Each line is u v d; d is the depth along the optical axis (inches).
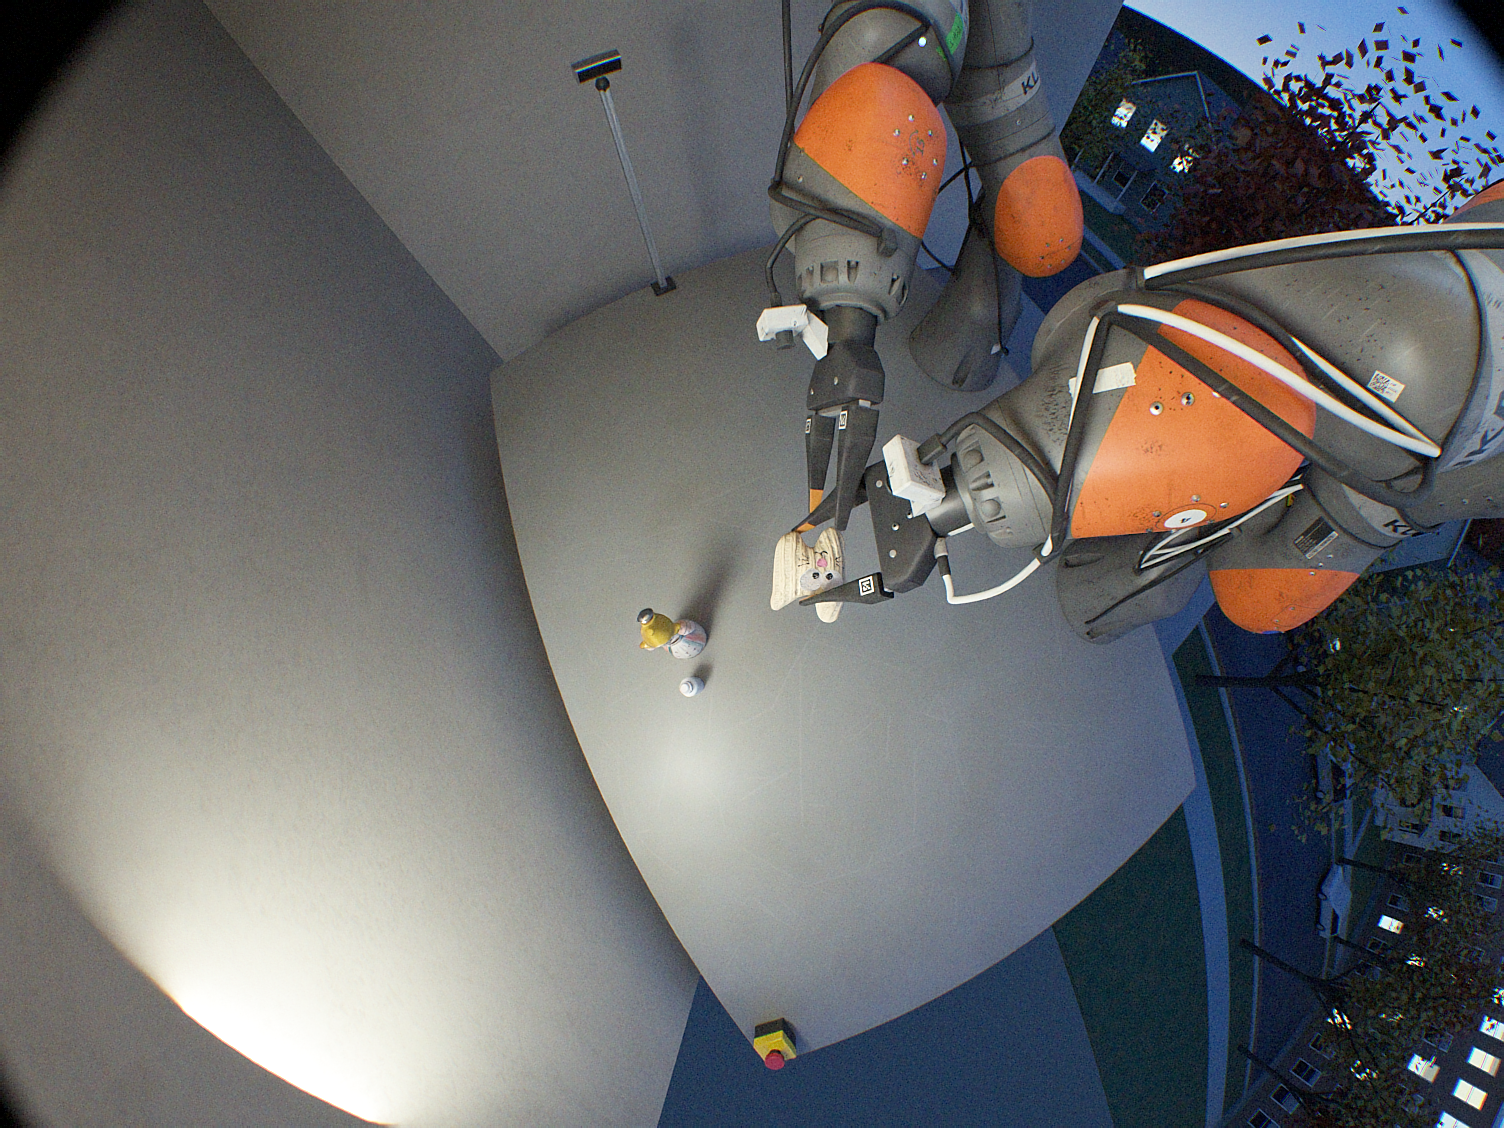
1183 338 3.35
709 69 20.63
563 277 40.87
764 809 23.22
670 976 22.45
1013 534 7.63
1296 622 8.58
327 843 7.61
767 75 23.10
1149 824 22.24
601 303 48.91
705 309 28.41
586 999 14.84
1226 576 11.73
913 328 27.99
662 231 41.86
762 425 26.60
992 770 23.31
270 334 7.85
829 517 13.31
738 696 24.16
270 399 8.50
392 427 19.14
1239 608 11.25
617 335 28.21
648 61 17.50
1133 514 5.48
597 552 25.48
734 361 27.47
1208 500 4.24
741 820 23.14
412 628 17.08
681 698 24.17
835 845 22.86
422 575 19.35
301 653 9.39
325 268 11.35
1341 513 5.03
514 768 21.02
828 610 13.71
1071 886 21.88
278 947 3.97
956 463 8.25
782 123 30.67
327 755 9.20
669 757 23.68
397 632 15.79
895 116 4.81
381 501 16.92
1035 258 13.72
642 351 27.84
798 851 22.83
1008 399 6.64
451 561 22.96
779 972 21.57
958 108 8.18
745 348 27.66
